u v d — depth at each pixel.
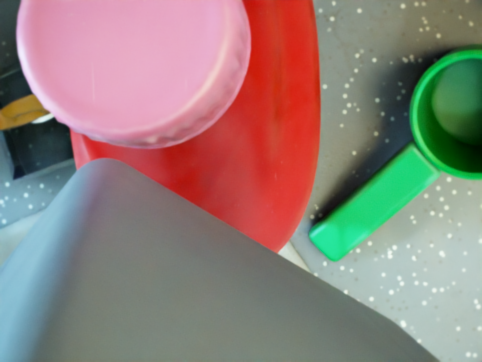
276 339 0.059
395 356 0.081
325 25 0.318
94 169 0.079
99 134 0.093
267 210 0.143
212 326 0.053
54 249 0.051
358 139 0.319
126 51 0.093
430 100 0.307
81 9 0.093
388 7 0.315
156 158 0.123
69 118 0.093
